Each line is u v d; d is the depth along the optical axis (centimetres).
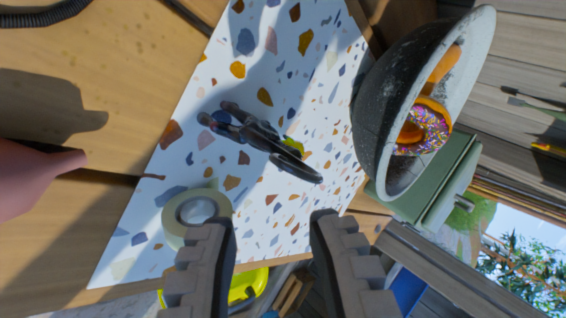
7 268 17.1
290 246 45.5
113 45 15.5
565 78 42.8
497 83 54.2
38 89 14.1
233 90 22.5
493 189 103.1
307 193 40.7
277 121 28.2
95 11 14.3
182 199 23.0
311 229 12.5
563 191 73.9
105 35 15.0
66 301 21.1
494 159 80.5
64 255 19.2
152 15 16.1
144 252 24.0
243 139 19.9
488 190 110.9
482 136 83.0
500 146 80.2
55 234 18.1
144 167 20.4
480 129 82.7
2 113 13.6
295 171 14.1
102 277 22.2
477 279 119.6
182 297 9.4
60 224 18.0
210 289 9.7
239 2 19.3
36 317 109.0
